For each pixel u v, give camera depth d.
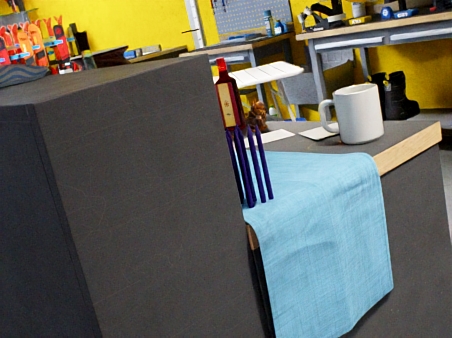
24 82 1.095
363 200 1.005
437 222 1.190
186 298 0.795
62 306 0.779
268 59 5.182
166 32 6.083
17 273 0.870
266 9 4.994
